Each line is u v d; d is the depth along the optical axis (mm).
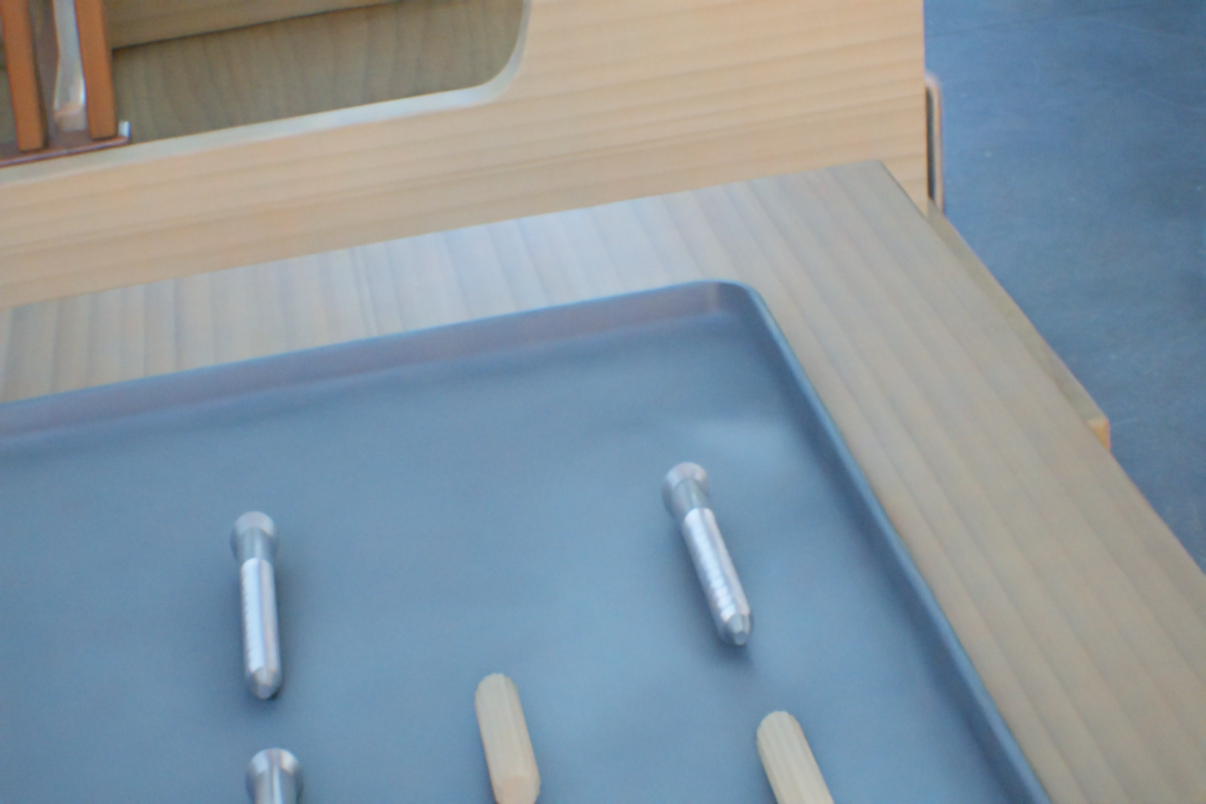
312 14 1295
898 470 488
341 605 455
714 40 902
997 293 894
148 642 449
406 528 479
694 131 912
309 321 583
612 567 458
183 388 531
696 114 910
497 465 499
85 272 884
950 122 3497
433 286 595
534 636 439
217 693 431
